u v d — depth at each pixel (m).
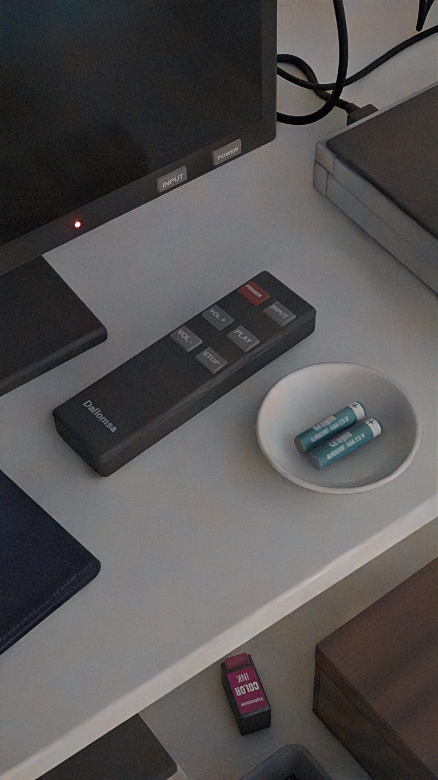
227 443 0.722
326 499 0.696
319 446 0.712
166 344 0.741
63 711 0.623
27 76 0.661
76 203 0.741
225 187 0.853
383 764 1.150
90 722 0.621
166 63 0.713
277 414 0.723
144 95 0.718
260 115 0.786
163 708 1.247
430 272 0.776
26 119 0.679
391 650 1.135
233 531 0.685
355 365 0.731
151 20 0.686
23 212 0.720
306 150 0.874
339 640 1.142
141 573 0.670
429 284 0.783
